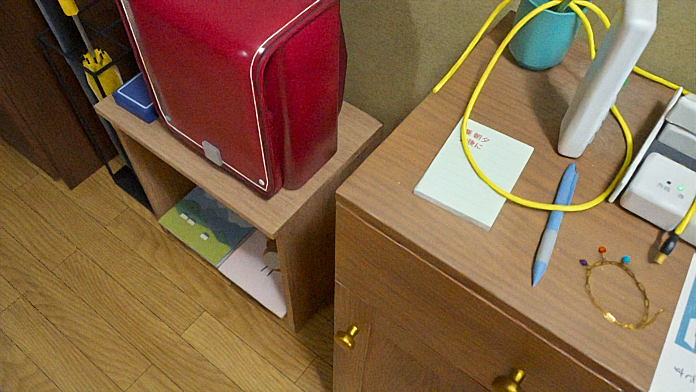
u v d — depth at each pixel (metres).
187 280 1.289
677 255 0.484
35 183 1.431
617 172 0.534
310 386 1.161
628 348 0.436
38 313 1.236
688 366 0.429
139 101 0.949
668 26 0.580
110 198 1.411
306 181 0.891
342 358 0.863
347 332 0.723
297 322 1.187
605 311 0.453
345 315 0.722
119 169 1.425
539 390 0.520
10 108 1.163
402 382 0.776
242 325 1.232
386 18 0.825
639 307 0.456
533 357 0.486
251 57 0.629
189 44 0.684
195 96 0.771
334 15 0.694
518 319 0.461
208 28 0.651
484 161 0.527
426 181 0.512
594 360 0.431
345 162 0.927
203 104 0.772
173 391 1.149
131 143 1.087
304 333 1.225
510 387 0.500
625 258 0.475
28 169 1.455
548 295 0.460
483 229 0.494
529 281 0.467
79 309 1.243
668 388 0.419
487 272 0.470
